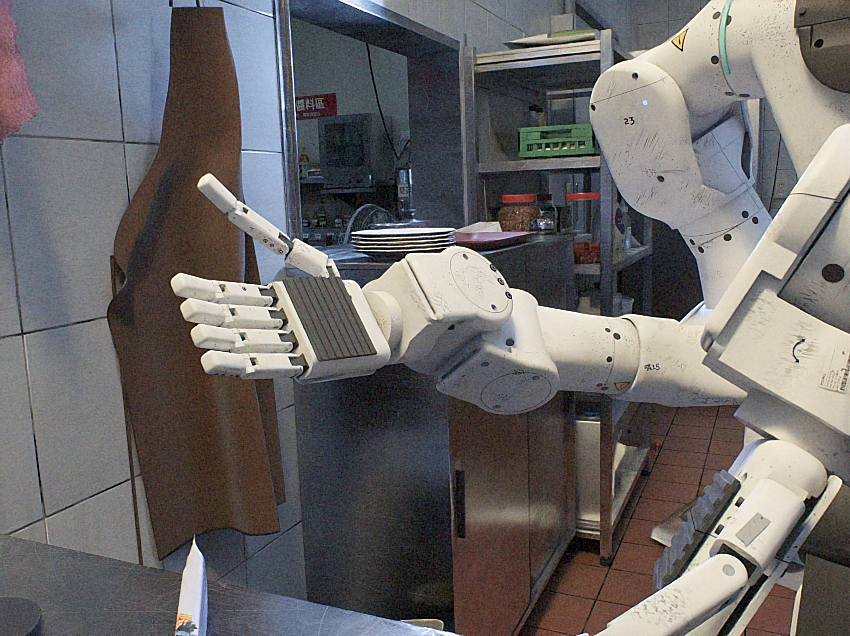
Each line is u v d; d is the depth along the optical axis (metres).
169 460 1.221
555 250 2.164
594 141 2.276
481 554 1.621
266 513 1.236
